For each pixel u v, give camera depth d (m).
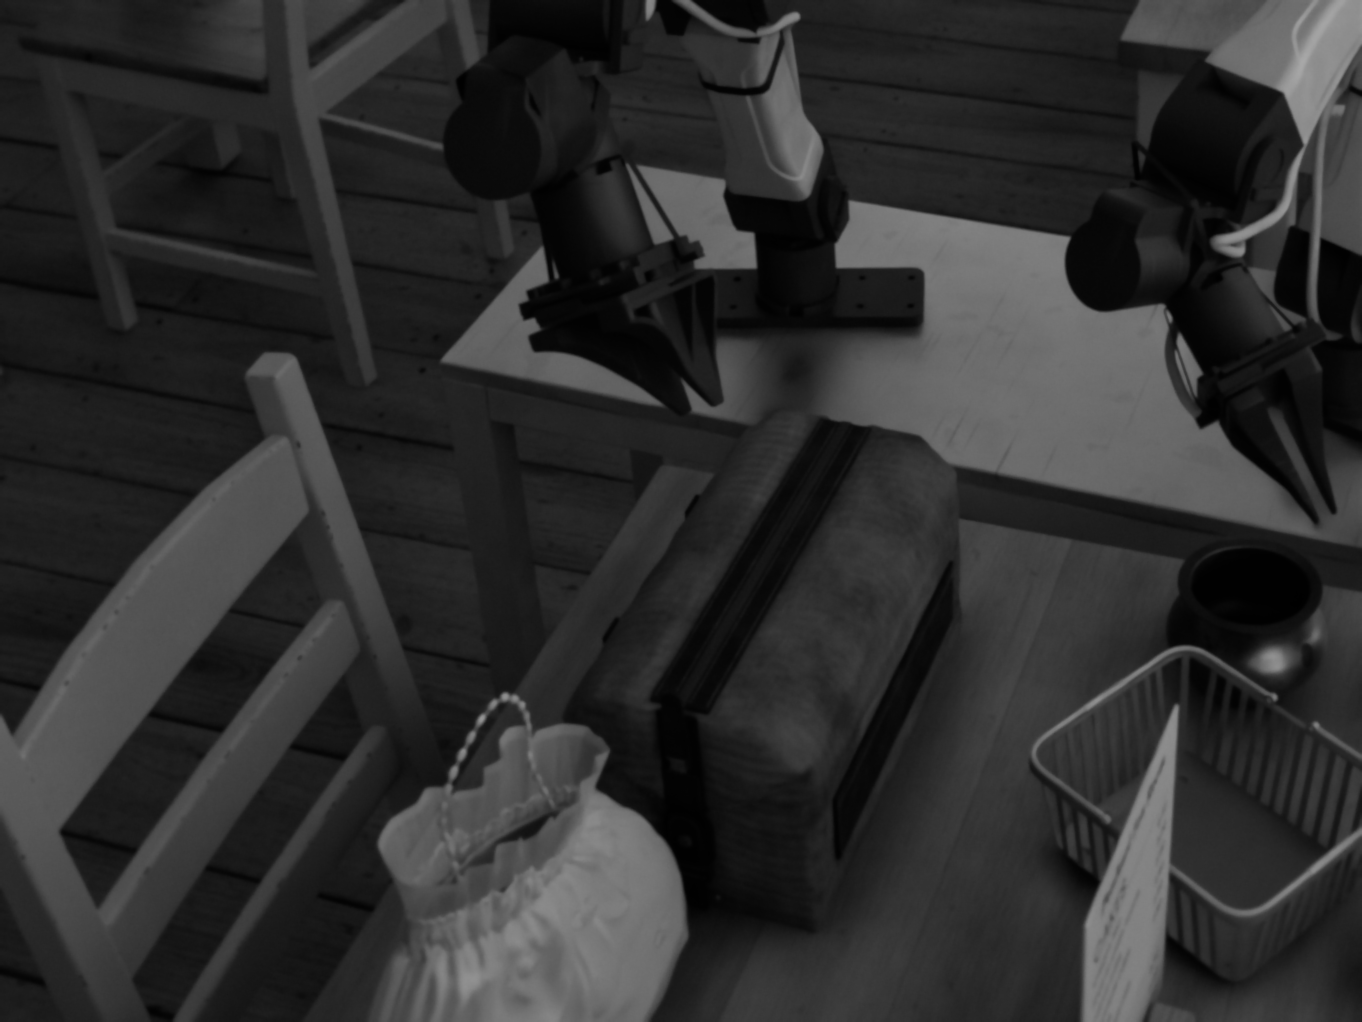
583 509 2.790
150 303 3.196
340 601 1.586
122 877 1.382
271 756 1.512
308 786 2.416
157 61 2.825
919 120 3.568
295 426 1.513
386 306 3.173
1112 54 3.733
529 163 1.203
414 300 3.184
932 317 1.797
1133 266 1.364
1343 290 1.578
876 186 3.406
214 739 2.478
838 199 1.742
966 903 1.301
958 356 1.752
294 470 1.523
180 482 2.855
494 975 1.087
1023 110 3.586
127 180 3.082
